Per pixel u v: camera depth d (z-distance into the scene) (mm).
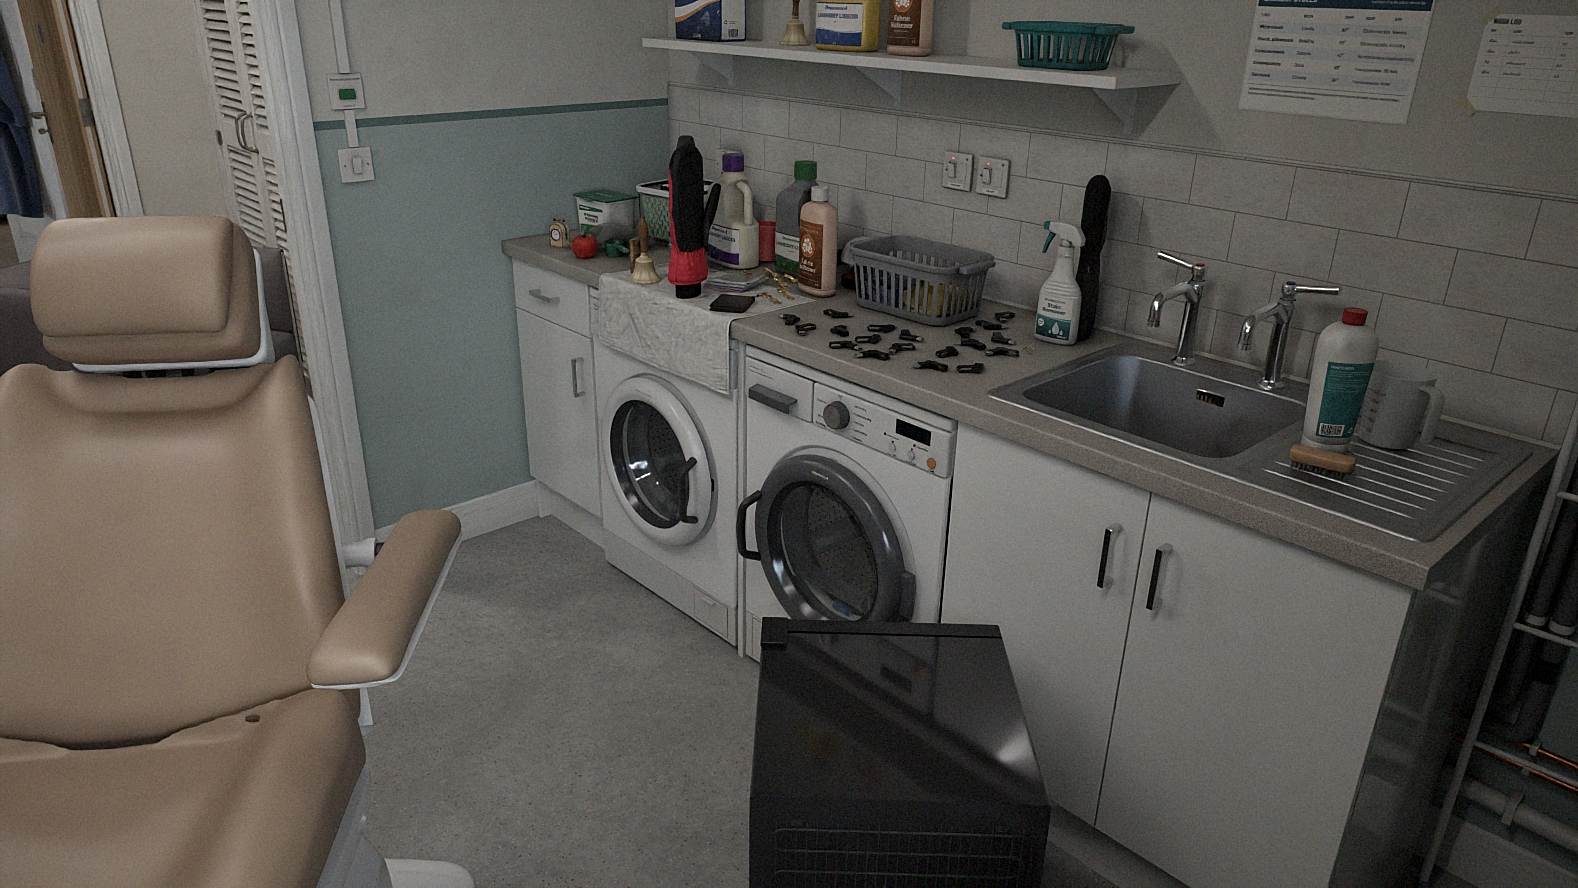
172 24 4067
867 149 2786
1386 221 1919
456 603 2981
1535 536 1776
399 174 2849
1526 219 1763
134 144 4102
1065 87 2332
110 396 1499
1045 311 2283
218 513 1404
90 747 1350
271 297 3732
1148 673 1835
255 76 3801
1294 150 2014
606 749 2428
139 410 1501
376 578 1244
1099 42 2177
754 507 2555
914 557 2191
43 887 1068
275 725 1242
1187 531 1709
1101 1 2220
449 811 2240
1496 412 1868
